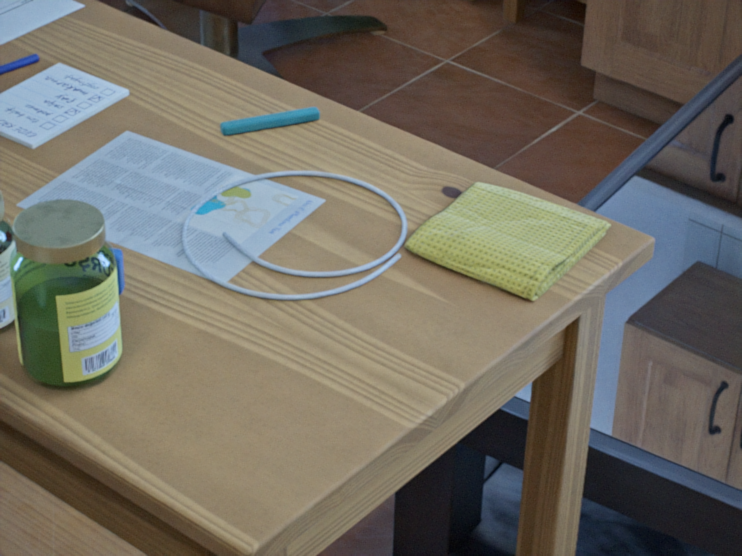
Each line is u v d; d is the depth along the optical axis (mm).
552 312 1622
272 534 1370
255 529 1373
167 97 1941
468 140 3393
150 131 1879
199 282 1649
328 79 3583
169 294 1632
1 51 2021
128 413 1487
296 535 1397
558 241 1699
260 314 1609
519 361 1595
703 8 3202
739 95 2731
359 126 1898
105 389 1513
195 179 1800
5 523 1401
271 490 1411
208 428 1473
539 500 1890
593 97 3538
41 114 1891
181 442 1458
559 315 1625
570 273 1675
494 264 1656
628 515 2043
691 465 2003
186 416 1486
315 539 1517
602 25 3365
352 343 1576
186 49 2036
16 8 2112
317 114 1899
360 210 1759
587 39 3402
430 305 1627
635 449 2022
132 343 1568
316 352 1563
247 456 1445
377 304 1626
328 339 1580
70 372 1494
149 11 3721
